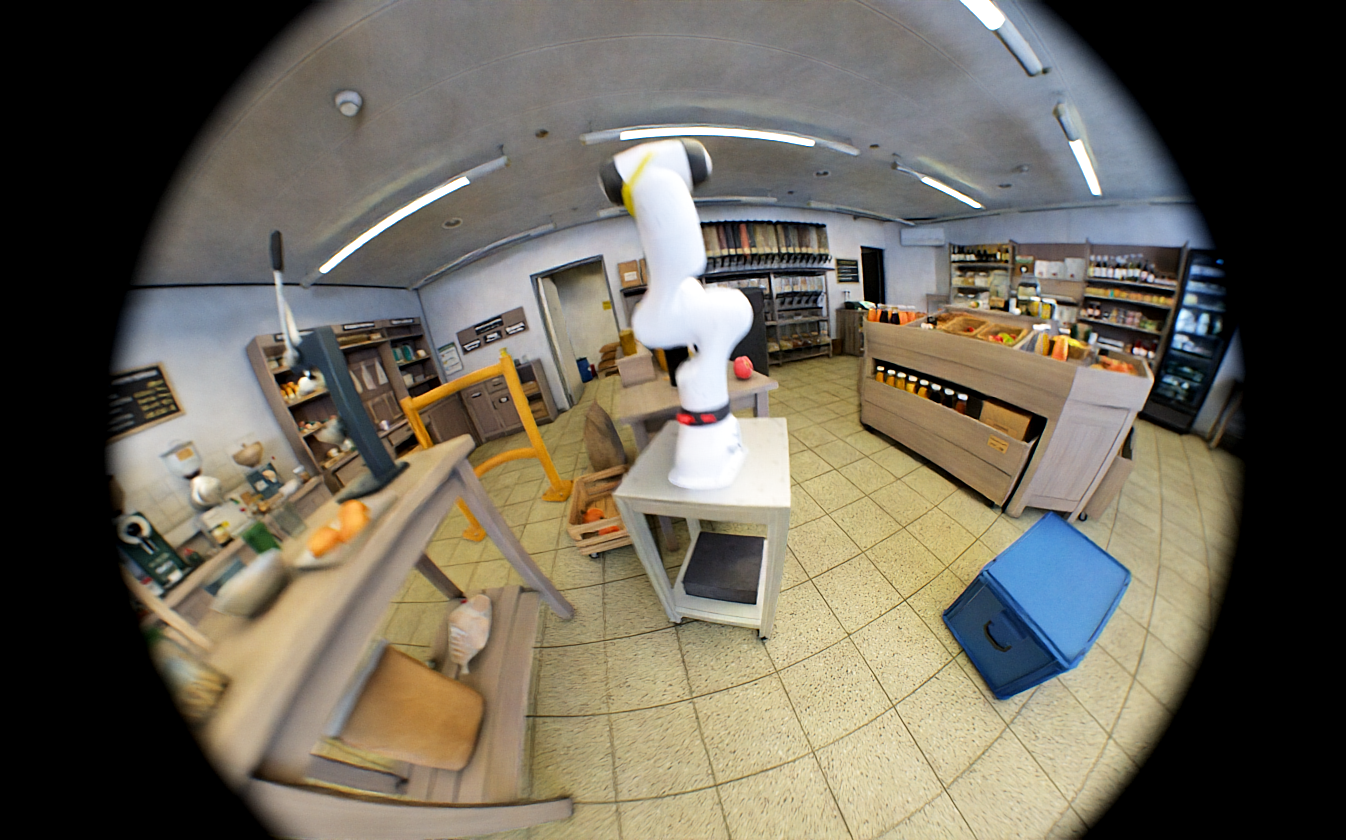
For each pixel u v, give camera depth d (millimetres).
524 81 530
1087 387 368
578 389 4314
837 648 677
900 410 1438
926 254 3048
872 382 1637
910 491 1203
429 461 530
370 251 1175
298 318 882
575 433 2931
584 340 5668
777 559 544
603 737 535
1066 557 312
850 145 1292
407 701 262
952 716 317
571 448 2590
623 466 1537
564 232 2748
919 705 397
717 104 963
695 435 583
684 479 588
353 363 1514
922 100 562
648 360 1233
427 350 2547
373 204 770
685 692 666
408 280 2103
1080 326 647
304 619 113
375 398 1787
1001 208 1486
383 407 1904
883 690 490
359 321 1576
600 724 576
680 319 494
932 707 372
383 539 292
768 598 635
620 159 331
